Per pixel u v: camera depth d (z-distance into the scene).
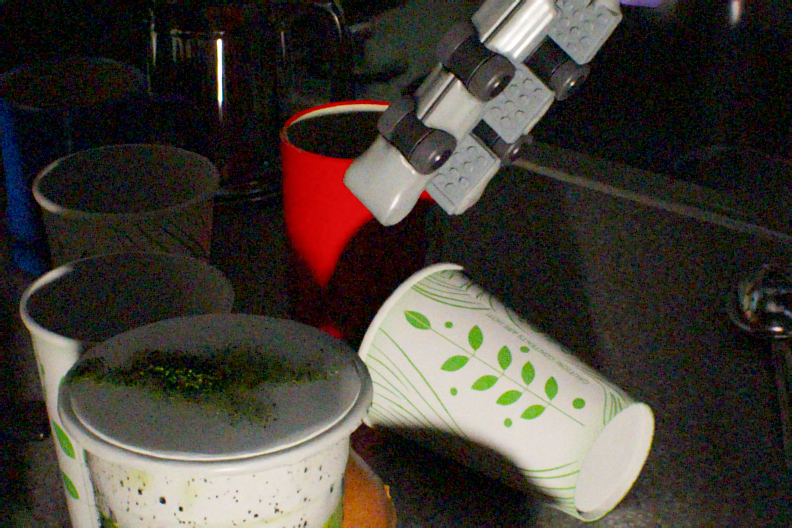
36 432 0.747
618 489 0.774
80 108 0.919
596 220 1.029
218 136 1.031
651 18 1.469
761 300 0.890
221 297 0.715
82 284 0.730
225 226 1.023
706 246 0.999
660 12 1.479
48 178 0.812
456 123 0.495
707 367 0.878
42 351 0.684
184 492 0.530
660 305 0.936
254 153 1.041
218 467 0.518
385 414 0.788
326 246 0.880
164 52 1.020
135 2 1.180
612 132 1.456
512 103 0.536
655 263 0.980
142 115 0.948
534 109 0.534
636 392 0.857
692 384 0.863
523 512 0.767
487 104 0.497
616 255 0.989
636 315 0.926
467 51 0.485
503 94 0.537
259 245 1.000
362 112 0.927
